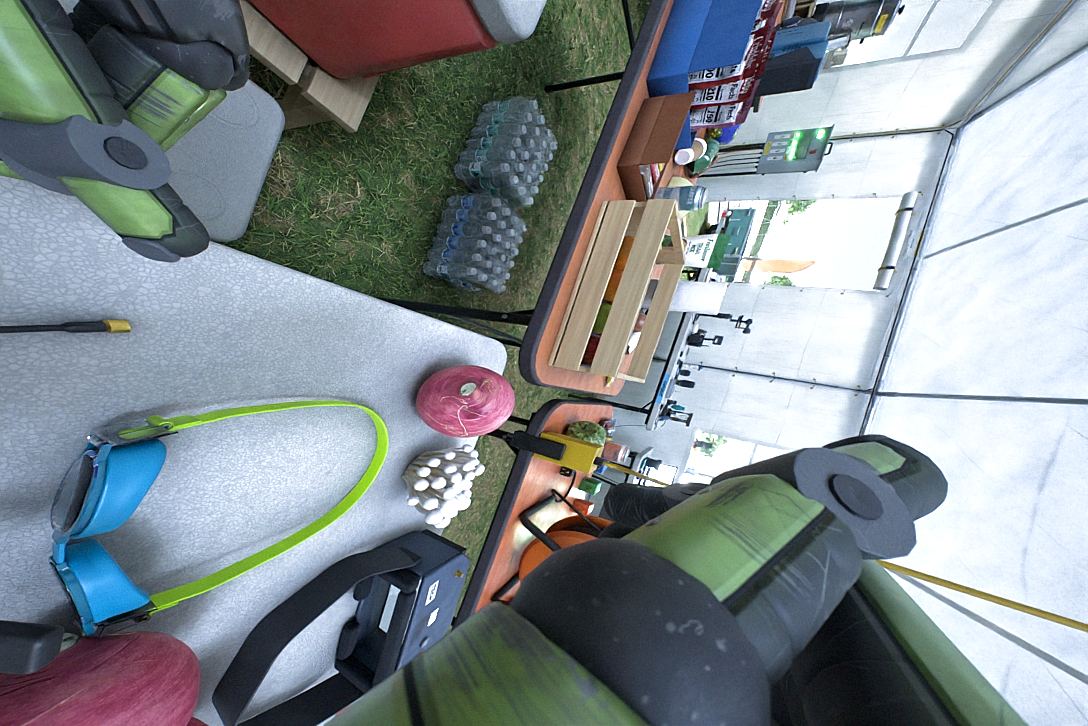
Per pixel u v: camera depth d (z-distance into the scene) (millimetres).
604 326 622
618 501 90
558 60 1542
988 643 1694
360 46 505
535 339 569
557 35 1492
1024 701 1529
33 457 161
